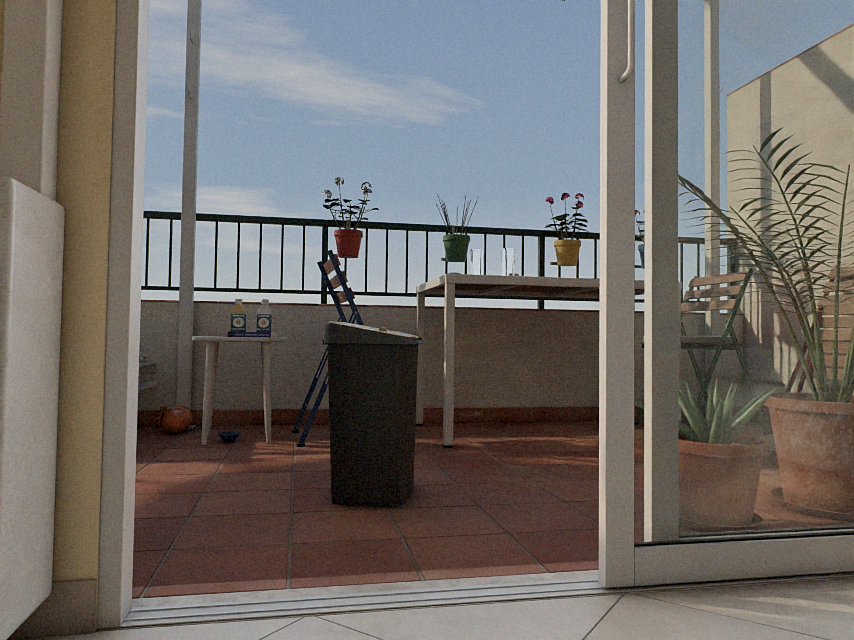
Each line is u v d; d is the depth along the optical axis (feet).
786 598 3.735
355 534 4.829
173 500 5.734
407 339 5.654
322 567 4.136
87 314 3.247
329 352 5.670
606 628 3.315
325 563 4.209
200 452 8.068
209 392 8.655
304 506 5.594
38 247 2.902
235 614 3.396
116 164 3.313
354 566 4.160
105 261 3.272
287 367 10.667
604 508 3.806
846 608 3.606
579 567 4.196
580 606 3.583
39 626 3.139
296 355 10.702
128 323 3.299
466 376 11.263
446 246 11.076
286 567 4.127
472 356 11.297
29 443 2.849
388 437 5.583
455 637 3.193
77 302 3.239
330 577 3.967
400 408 5.619
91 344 3.246
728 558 3.941
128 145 3.327
